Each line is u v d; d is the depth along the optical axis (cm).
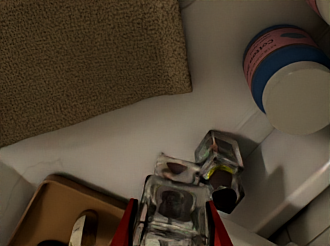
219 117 44.5
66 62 40.1
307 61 32.9
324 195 37.3
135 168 48.0
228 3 38.2
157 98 43.3
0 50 39.4
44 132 43.5
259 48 37.0
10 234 53.5
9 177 48.6
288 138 41.8
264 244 33.2
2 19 37.9
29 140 45.9
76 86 41.4
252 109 44.0
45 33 38.6
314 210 37.5
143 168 48.0
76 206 50.5
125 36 38.8
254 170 44.3
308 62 32.8
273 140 44.0
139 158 47.3
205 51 40.6
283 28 37.7
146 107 43.8
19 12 37.5
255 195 41.9
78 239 47.2
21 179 48.8
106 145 46.3
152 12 37.5
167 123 44.9
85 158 47.2
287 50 34.1
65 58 39.9
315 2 31.8
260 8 38.4
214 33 39.6
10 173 48.3
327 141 36.6
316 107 33.5
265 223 38.8
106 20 38.0
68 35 38.7
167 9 37.2
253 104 43.7
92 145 46.3
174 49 39.1
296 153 39.5
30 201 50.6
